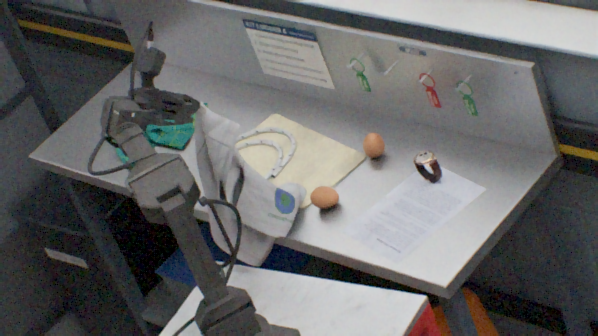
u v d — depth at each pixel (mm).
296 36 3423
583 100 3048
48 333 4625
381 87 3354
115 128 2820
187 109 2934
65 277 4273
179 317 3064
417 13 3199
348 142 3382
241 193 3168
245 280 3085
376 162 3299
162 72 3825
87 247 4065
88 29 4019
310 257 3721
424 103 3295
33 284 4571
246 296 2787
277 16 3430
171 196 2613
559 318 3538
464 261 2988
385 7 3253
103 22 3957
